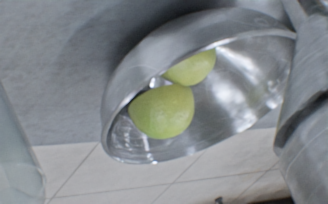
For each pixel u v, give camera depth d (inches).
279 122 9.58
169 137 21.70
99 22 19.19
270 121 29.30
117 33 19.95
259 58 22.57
